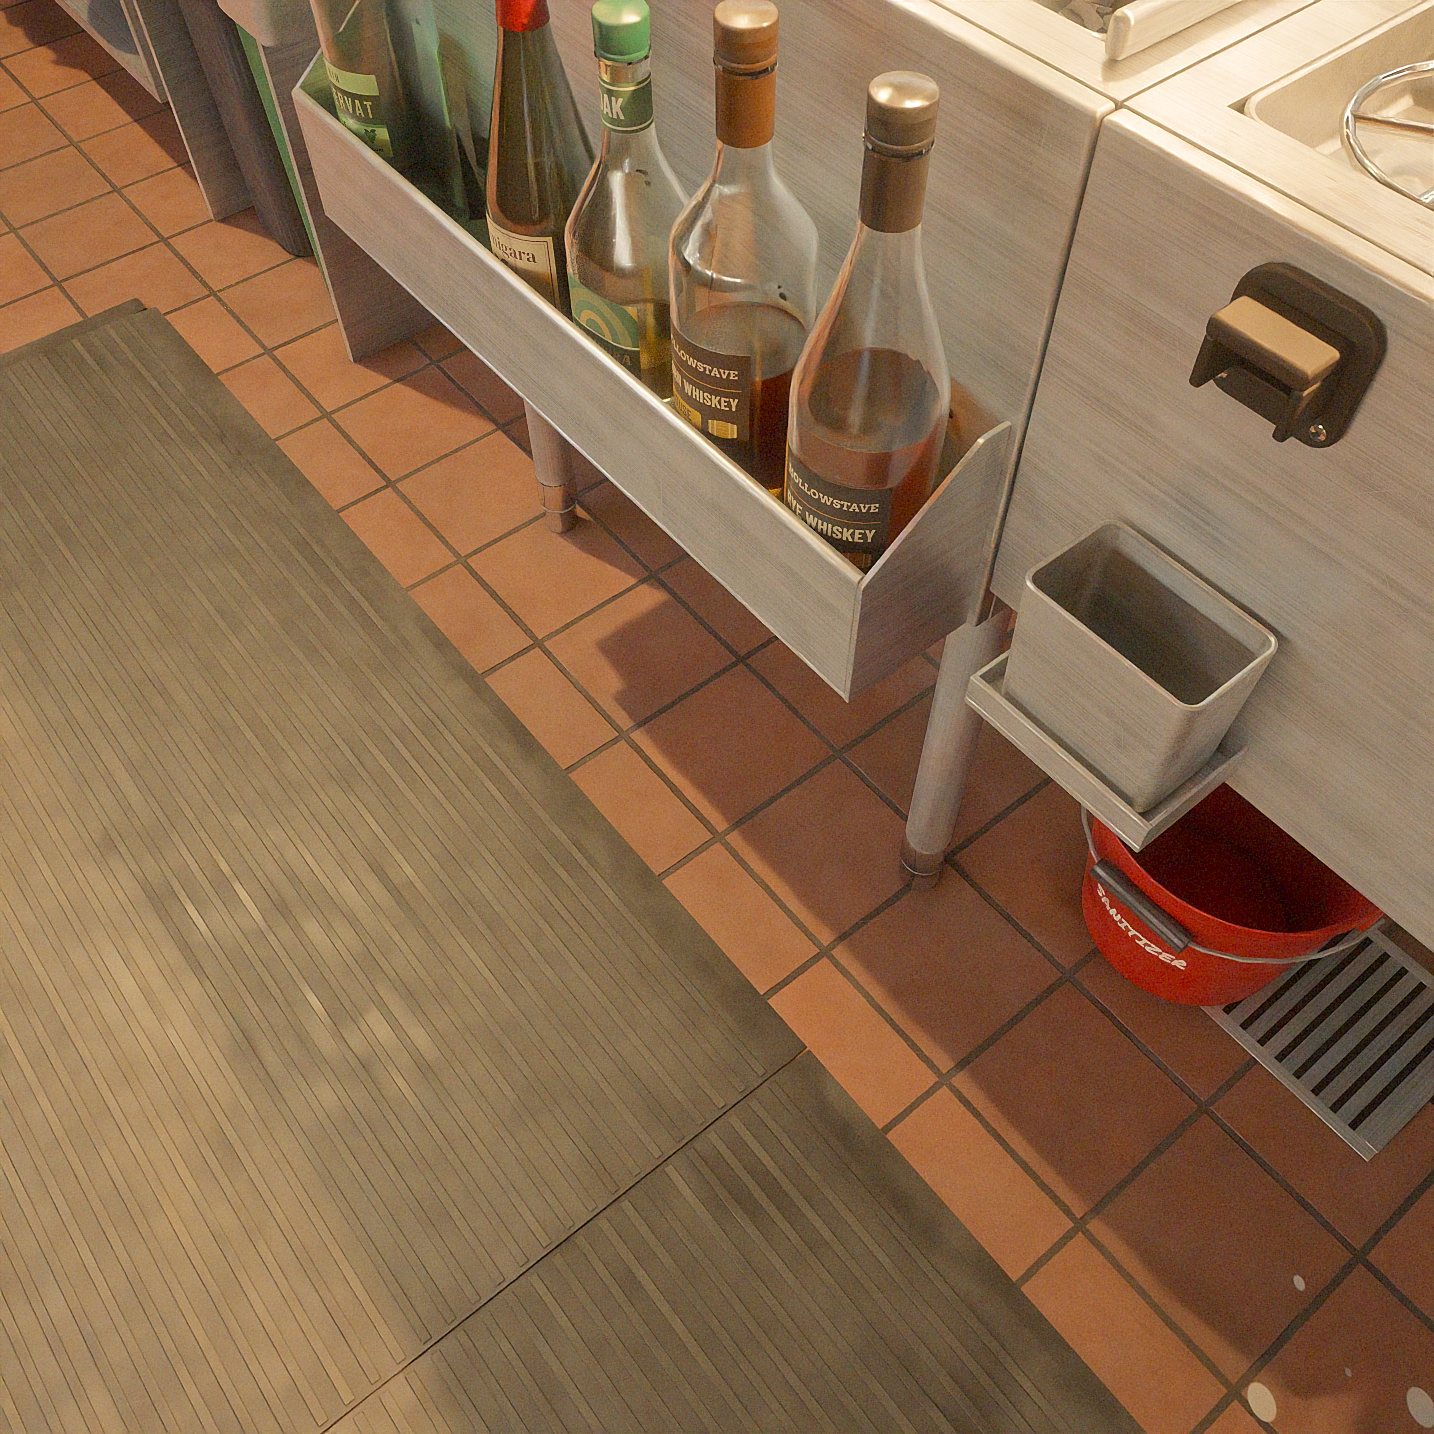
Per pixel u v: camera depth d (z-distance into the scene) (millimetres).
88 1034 1137
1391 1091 1101
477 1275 1020
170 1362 985
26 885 1220
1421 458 514
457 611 1414
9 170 1904
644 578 1439
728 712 1334
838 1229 1038
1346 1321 999
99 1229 1042
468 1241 1033
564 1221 1042
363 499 1513
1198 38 583
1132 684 613
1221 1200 1051
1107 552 675
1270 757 671
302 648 1382
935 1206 1050
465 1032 1133
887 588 727
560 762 1300
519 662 1373
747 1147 1076
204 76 1692
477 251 880
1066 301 619
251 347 1671
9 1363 987
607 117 734
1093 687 639
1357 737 617
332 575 1441
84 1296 1014
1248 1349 988
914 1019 1142
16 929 1194
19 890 1219
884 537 727
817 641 783
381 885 1219
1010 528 743
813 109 690
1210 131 540
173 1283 1017
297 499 1510
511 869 1227
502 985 1160
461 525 1488
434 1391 973
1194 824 1241
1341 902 1089
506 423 1585
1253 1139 1079
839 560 715
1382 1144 1074
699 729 1322
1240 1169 1065
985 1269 1022
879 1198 1051
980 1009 1147
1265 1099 1099
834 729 1321
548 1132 1084
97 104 2005
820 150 703
